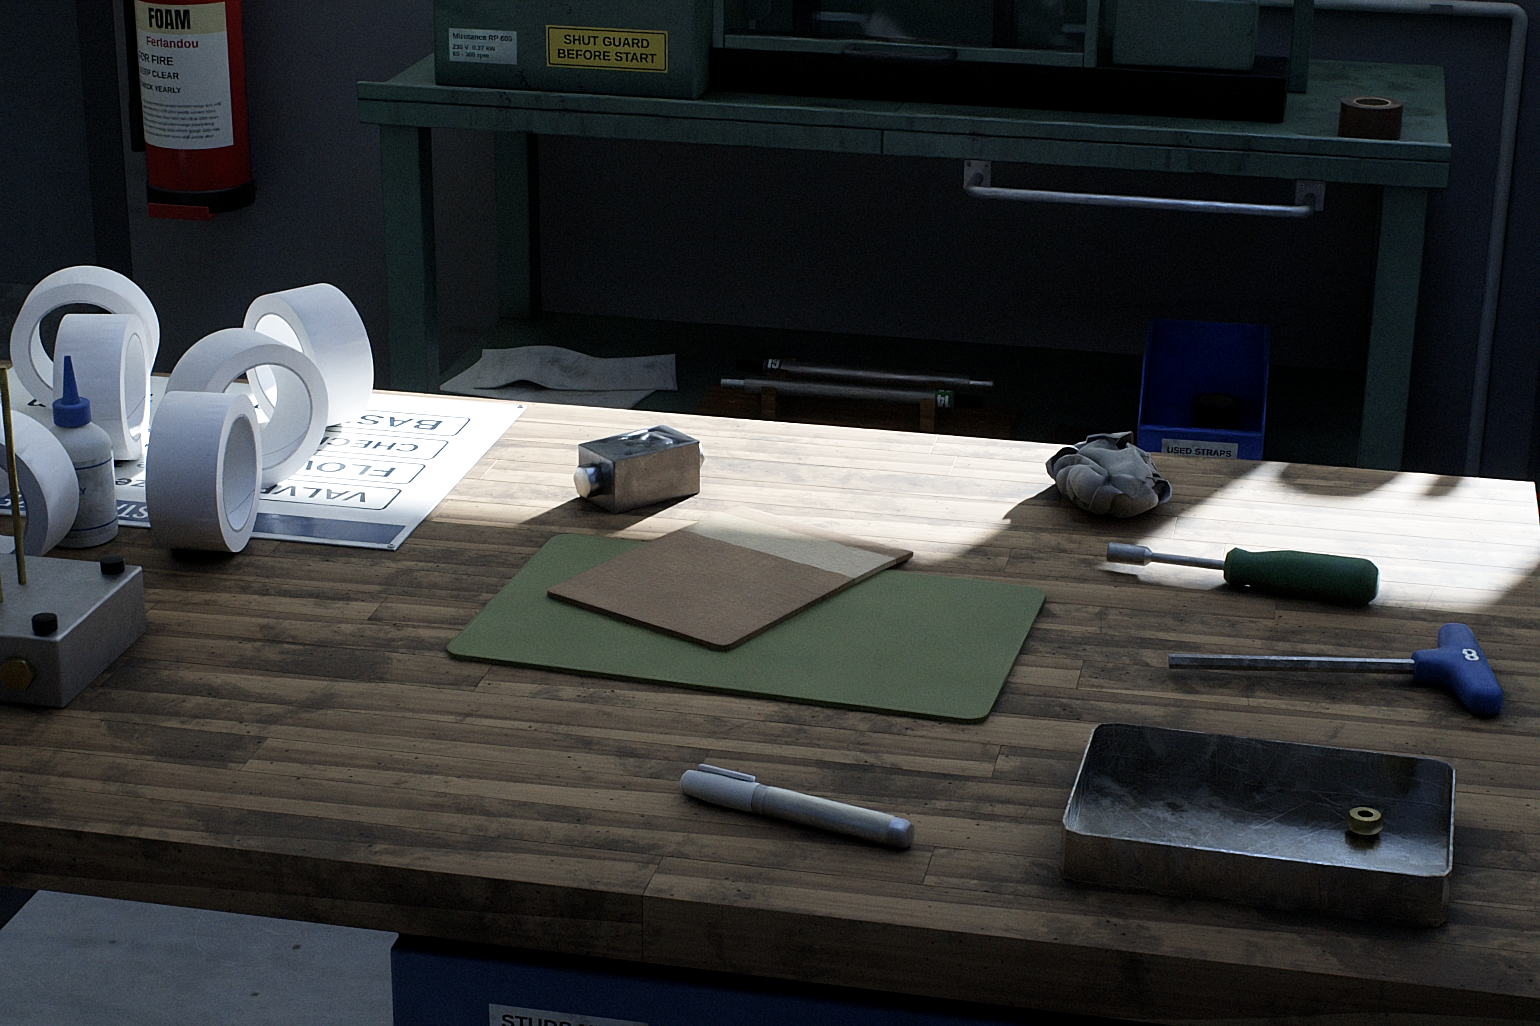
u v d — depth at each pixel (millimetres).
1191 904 1432
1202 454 3317
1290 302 3755
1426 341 3734
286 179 4003
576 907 1447
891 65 3317
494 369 3643
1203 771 1563
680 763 1580
